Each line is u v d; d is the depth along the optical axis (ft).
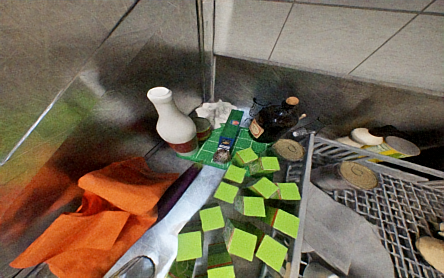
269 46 1.096
